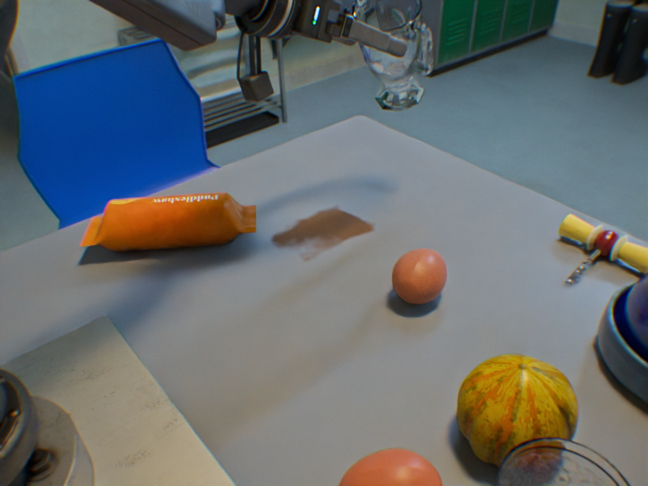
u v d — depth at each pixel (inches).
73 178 46.64
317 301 24.82
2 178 92.86
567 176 89.11
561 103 112.28
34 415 15.33
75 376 20.89
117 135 48.51
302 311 24.33
